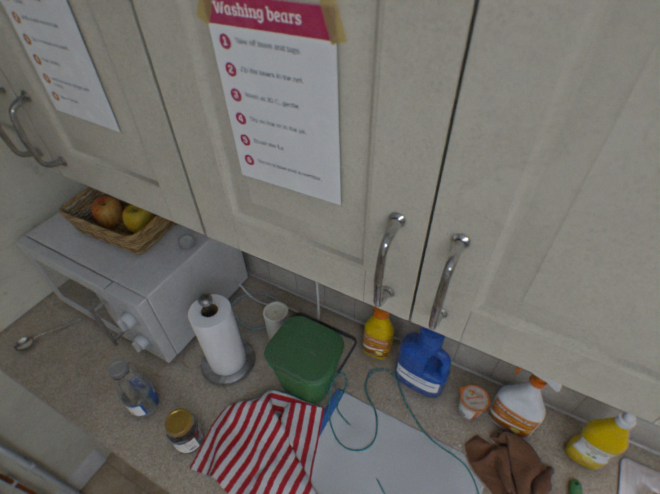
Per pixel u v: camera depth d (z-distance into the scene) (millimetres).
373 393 1076
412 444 984
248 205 596
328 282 617
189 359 1153
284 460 949
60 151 772
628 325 409
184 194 655
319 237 568
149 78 519
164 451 984
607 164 323
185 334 1145
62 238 1106
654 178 313
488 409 1025
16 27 586
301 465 946
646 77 277
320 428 1011
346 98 403
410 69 350
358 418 1031
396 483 928
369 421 1026
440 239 455
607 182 332
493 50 310
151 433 1013
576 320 437
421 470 945
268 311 1127
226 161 563
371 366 1129
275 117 457
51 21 539
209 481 937
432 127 374
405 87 362
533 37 292
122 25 483
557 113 321
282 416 1018
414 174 417
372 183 451
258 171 530
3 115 802
